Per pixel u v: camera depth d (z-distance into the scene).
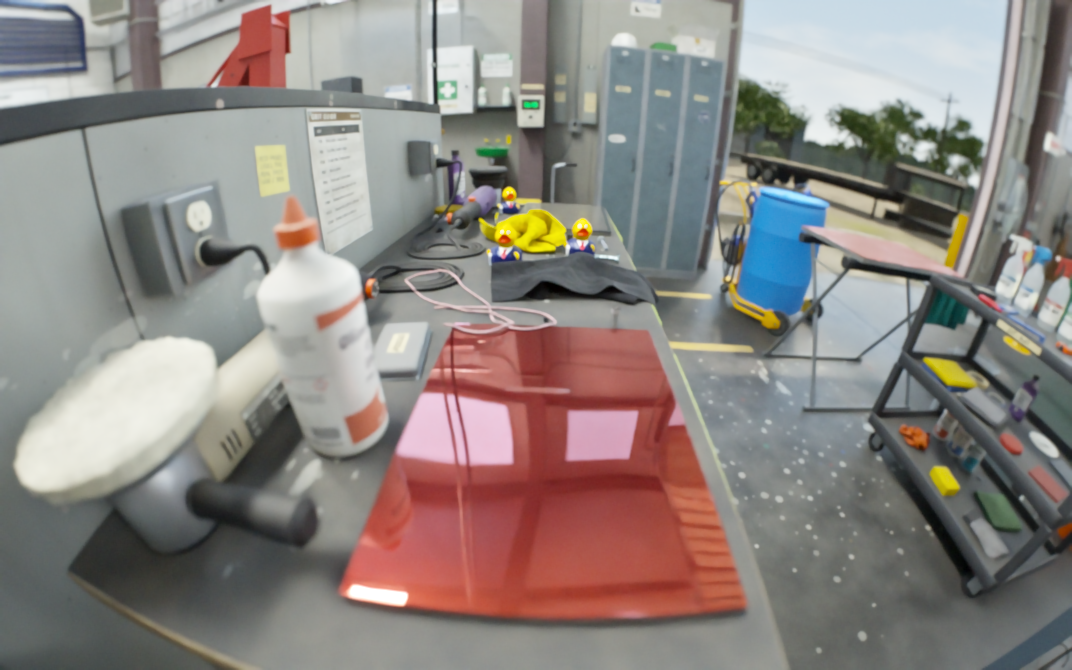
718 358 2.246
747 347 2.372
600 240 0.983
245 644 0.190
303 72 2.876
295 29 2.651
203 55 2.655
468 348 0.507
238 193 0.445
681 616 0.230
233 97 0.389
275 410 0.353
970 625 0.769
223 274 0.439
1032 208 2.699
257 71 0.829
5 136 0.125
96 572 0.193
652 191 3.011
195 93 0.324
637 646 0.220
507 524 0.288
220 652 0.180
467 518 0.291
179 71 2.699
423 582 0.241
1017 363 2.348
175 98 0.297
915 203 8.344
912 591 0.941
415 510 0.293
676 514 0.297
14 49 1.295
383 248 0.963
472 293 0.687
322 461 0.346
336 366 0.306
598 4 2.618
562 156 3.315
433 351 0.525
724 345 2.382
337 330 0.296
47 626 0.152
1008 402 1.093
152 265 0.296
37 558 0.163
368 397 0.345
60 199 0.193
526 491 0.316
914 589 0.946
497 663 0.209
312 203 0.632
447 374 0.456
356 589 0.230
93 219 0.234
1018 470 0.747
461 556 0.262
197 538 0.237
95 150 0.218
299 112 0.543
